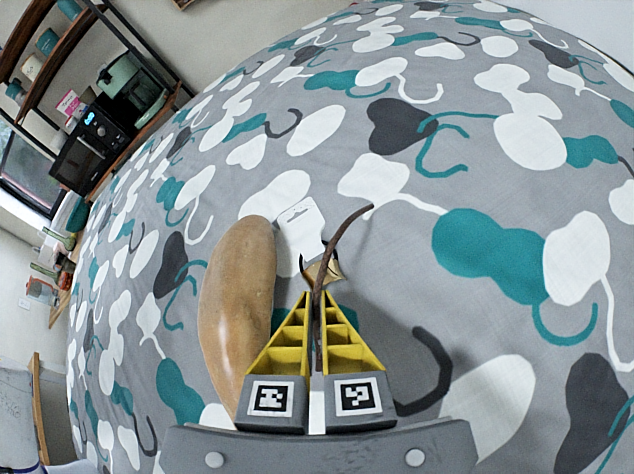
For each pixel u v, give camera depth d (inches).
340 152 9.63
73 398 11.26
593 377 3.08
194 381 7.76
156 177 16.72
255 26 37.83
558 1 6.04
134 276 12.35
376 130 9.42
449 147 7.77
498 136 7.13
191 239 11.16
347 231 7.99
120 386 9.30
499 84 8.02
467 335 5.32
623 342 2.86
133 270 12.67
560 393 3.46
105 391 9.70
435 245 6.66
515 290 5.20
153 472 6.36
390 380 5.61
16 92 16.04
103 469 7.20
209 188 12.35
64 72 24.71
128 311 11.31
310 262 8.04
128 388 8.99
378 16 15.53
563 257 4.82
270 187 10.34
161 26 29.93
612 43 4.43
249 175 11.33
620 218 4.03
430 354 5.51
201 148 15.08
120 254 14.47
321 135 10.55
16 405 4.04
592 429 2.35
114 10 21.04
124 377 9.42
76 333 14.20
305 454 2.13
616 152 4.56
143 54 32.57
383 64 11.52
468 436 2.06
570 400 3.20
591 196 4.83
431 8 13.64
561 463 2.38
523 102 7.18
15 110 20.99
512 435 3.61
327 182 9.20
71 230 41.62
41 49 14.59
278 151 11.25
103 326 12.14
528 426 3.51
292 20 39.10
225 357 5.67
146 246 12.98
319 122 11.05
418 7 14.39
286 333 4.57
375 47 12.79
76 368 12.36
